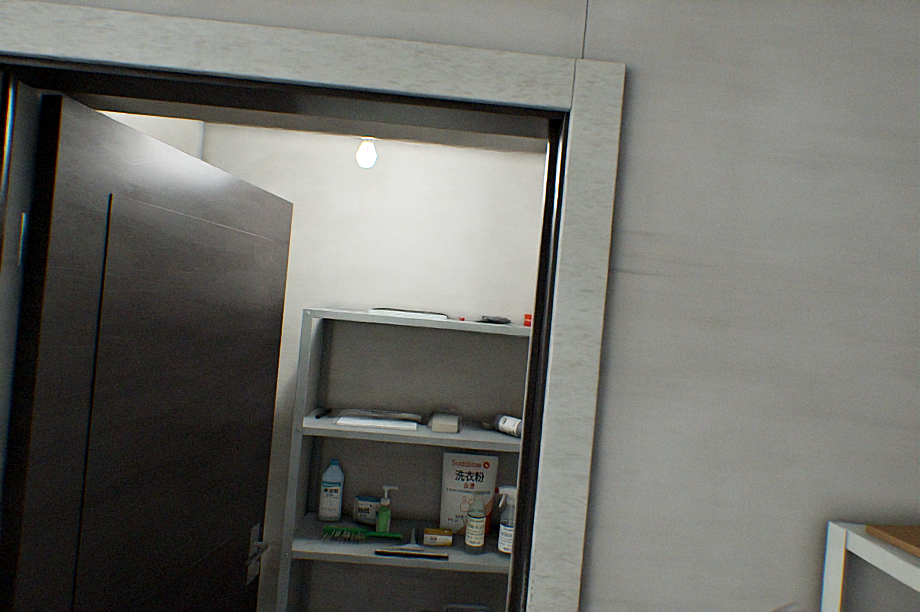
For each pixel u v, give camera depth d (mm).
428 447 2158
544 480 801
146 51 784
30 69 808
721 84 828
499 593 2165
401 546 1896
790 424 830
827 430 832
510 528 1873
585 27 823
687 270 825
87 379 999
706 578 824
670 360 824
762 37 830
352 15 810
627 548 821
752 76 830
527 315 2067
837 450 832
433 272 2161
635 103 824
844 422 832
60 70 801
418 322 1813
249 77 794
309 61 792
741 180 829
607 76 806
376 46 795
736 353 827
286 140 2144
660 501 823
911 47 838
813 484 831
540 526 800
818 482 831
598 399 820
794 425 830
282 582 1791
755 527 827
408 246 2158
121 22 783
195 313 1296
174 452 1263
